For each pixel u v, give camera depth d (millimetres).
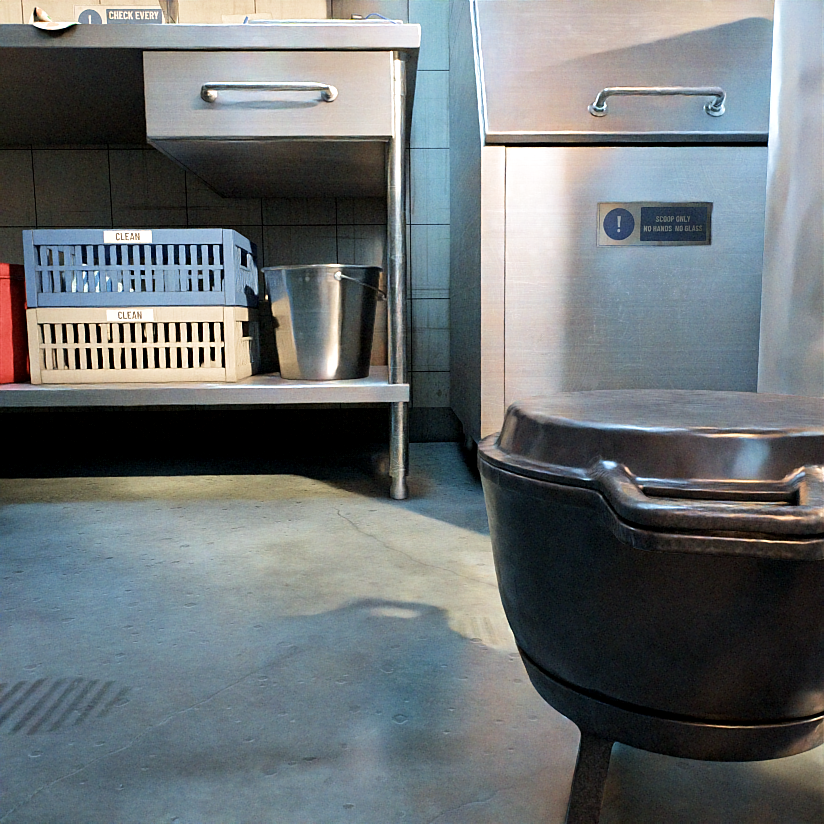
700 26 1363
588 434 396
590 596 393
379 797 532
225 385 1424
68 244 1440
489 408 1320
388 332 1395
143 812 518
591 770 429
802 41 750
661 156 1279
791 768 562
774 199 793
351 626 833
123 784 550
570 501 385
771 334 804
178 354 1761
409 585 961
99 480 1632
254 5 1954
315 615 865
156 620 855
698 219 1291
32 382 1469
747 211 1295
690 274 1304
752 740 391
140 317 1460
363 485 1556
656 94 1237
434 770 564
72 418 2066
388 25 1297
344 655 760
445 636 804
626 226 1289
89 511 1361
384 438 2099
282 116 1317
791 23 760
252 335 1676
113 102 1604
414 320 2063
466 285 1543
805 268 765
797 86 758
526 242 1289
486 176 1273
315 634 812
